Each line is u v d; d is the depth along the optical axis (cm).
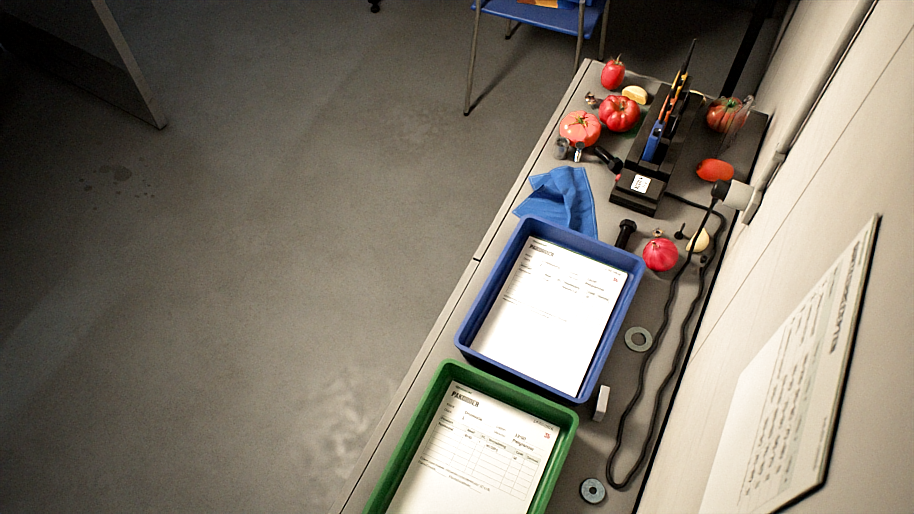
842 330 46.5
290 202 250.7
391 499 116.7
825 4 145.2
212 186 255.3
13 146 267.6
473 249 238.5
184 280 234.1
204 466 200.6
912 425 32.3
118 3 312.0
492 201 249.3
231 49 294.5
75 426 207.6
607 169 153.9
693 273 139.3
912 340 36.0
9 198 254.1
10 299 231.4
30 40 272.3
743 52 238.4
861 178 59.3
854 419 39.4
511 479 117.9
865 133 64.5
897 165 50.8
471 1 308.2
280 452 202.3
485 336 132.0
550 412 121.9
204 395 212.1
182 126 271.5
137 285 233.4
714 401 85.6
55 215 249.6
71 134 270.3
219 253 239.6
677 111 147.7
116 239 243.5
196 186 255.4
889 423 34.8
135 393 212.9
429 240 240.8
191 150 264.8
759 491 50.4
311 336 222.1
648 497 108.7
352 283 232.2
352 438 204.1
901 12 70.2
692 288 137.5
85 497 196.5
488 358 124.9
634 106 155.4
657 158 153.5
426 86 280.6
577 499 116.4
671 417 120.6
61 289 233.1
